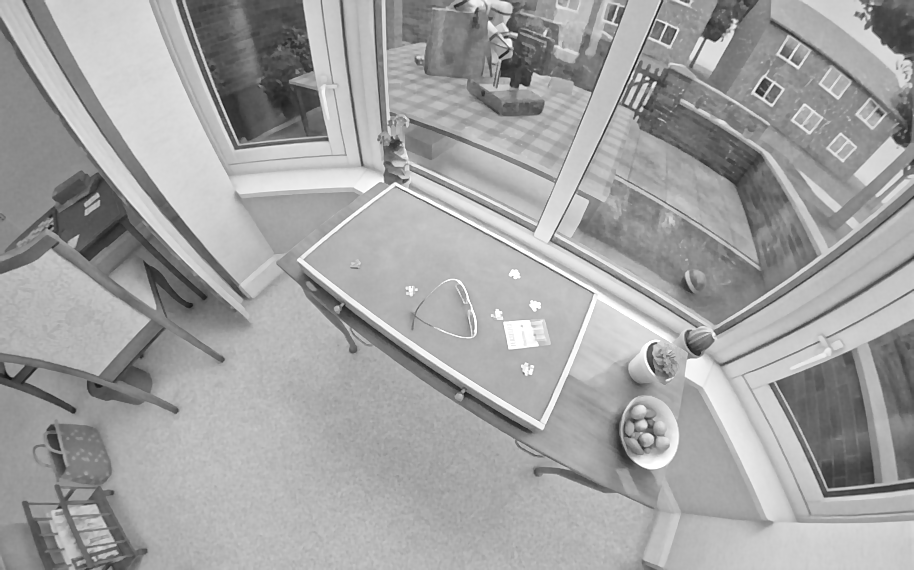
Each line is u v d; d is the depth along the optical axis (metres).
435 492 0.947
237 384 1.042
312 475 0.903
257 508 0.772
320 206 1.116
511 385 0.509
